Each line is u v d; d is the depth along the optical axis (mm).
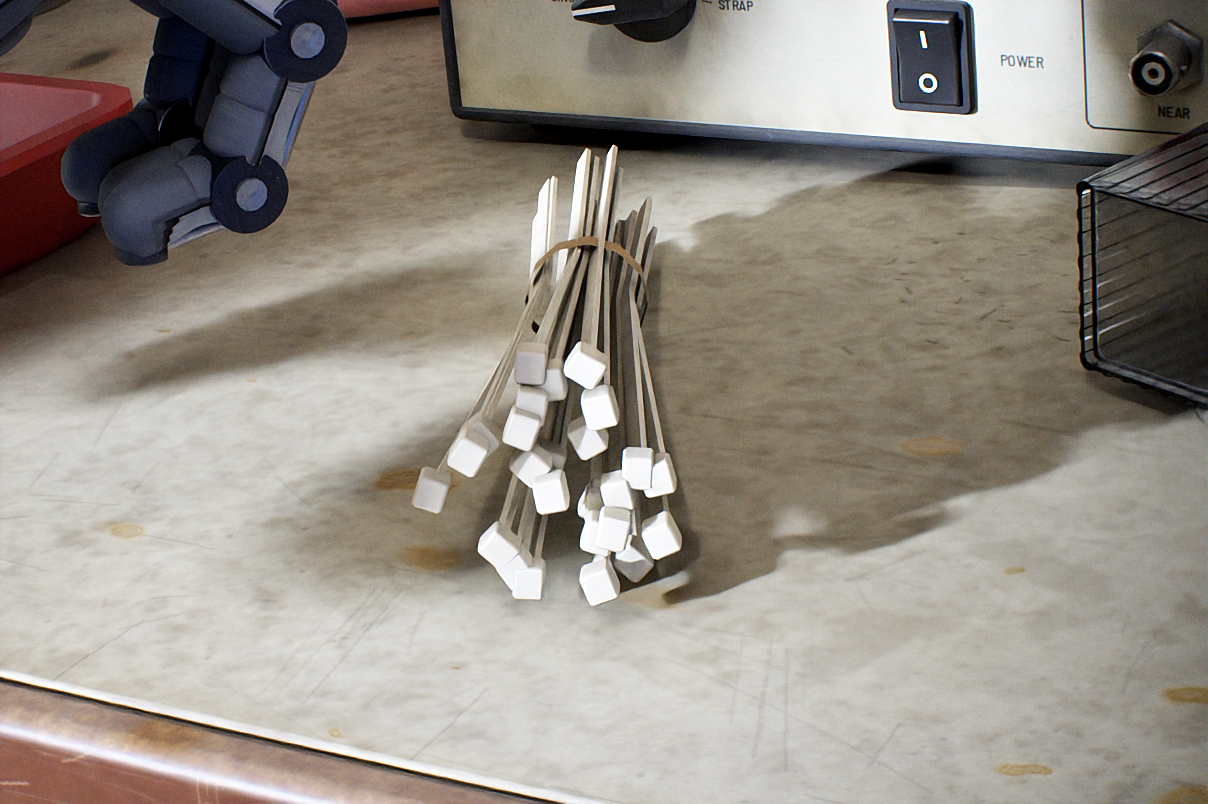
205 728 420
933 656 416
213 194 413
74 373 553
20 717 429
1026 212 578
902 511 460
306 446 509
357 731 414
